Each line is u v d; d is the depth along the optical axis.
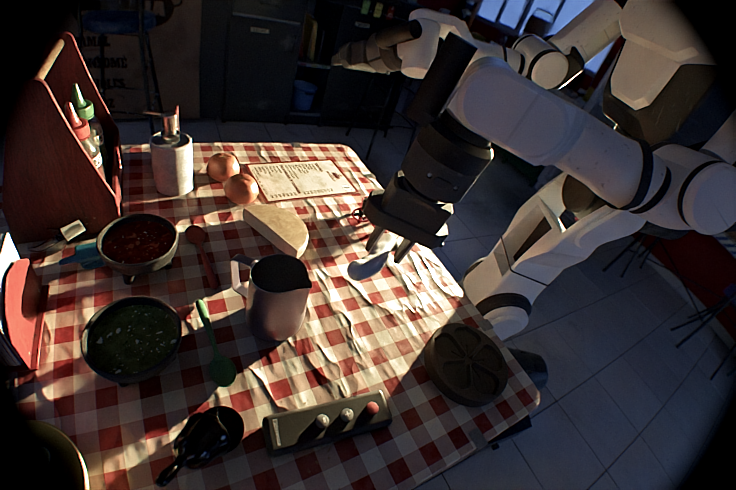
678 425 1.507
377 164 2.523
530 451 1.229
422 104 0.360
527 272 0.728
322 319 0.526
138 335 0.374
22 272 0.355
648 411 1.528
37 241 0.462
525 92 0.293
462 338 0.556
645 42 0.455
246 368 0.436
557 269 0.721
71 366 0.363
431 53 0.628
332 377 0.462
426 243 0.454
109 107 1.889
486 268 0.822
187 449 0.294
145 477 0.314
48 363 0.354
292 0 1.944
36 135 0.368
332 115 2.674
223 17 1.857
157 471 0.322
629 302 2.189
